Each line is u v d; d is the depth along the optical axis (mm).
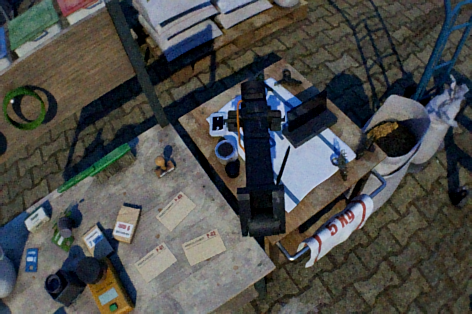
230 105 1214
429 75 1469
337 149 1085
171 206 991
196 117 1205
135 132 2152
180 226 958
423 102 1902
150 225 966
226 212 969
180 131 2121
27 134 815
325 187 1023
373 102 2107
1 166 2126
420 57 2294
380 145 1394
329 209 1445
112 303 808
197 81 2328
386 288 1519
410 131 1437
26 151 2172
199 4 1958
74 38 722
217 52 2432
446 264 1529
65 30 698
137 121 2197
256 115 738
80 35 727
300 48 2414
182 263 900
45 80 746
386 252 1613
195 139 1156
